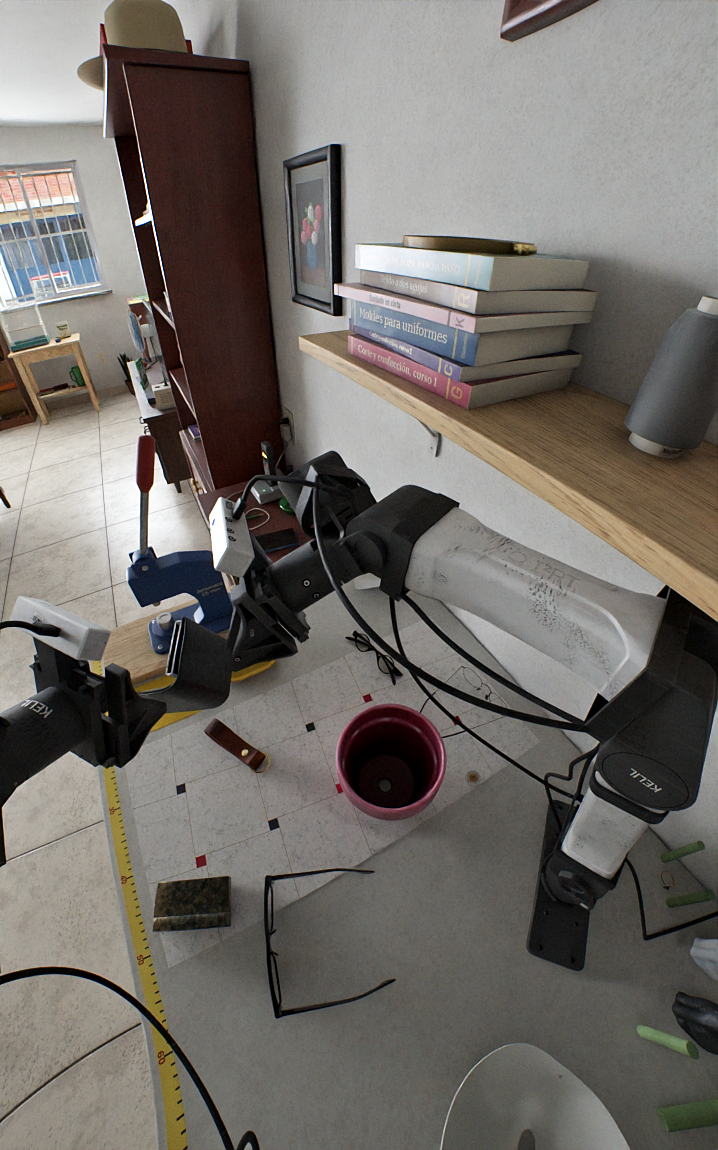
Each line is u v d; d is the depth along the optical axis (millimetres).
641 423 288
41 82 1821
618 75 268
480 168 415
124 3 669
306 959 417
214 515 365
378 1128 311
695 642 233
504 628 285
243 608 372
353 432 948
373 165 561
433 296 339
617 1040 352
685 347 244
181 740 617
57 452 3068
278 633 386
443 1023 371
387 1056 350
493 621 289
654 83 253
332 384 959
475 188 432
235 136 823
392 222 578
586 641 239
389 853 507
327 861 498
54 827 1143
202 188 864
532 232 397
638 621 227
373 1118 316
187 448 1812
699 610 228
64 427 3442
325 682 701
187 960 409
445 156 447
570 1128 306
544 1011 375
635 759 233
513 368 356
